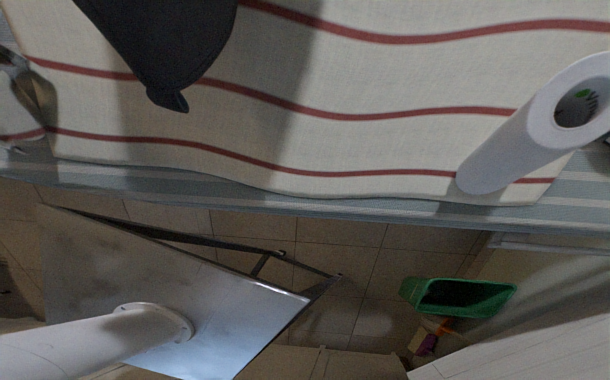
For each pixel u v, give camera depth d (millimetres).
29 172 186
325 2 118
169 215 961
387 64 130
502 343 343
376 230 925
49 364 184
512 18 116
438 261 985
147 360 396
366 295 1132
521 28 118
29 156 178
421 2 115
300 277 1100
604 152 146
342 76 135
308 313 1242
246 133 156
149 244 250
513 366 298
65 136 167
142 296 301
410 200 174
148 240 259
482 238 908
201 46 107
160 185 183
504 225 181
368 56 129
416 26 120
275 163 166
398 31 122
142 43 96
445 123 144
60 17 130
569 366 249
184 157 168
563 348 271
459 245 933
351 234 944
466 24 119
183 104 128
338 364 1113
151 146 166
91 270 280
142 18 89
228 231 984
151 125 158
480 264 911
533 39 120
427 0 115
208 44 109
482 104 137
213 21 103
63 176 185
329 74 135
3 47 127
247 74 138
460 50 124
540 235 655
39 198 965
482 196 167
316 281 1106
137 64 105
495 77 129
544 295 589
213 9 100
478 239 911
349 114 145
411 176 163
